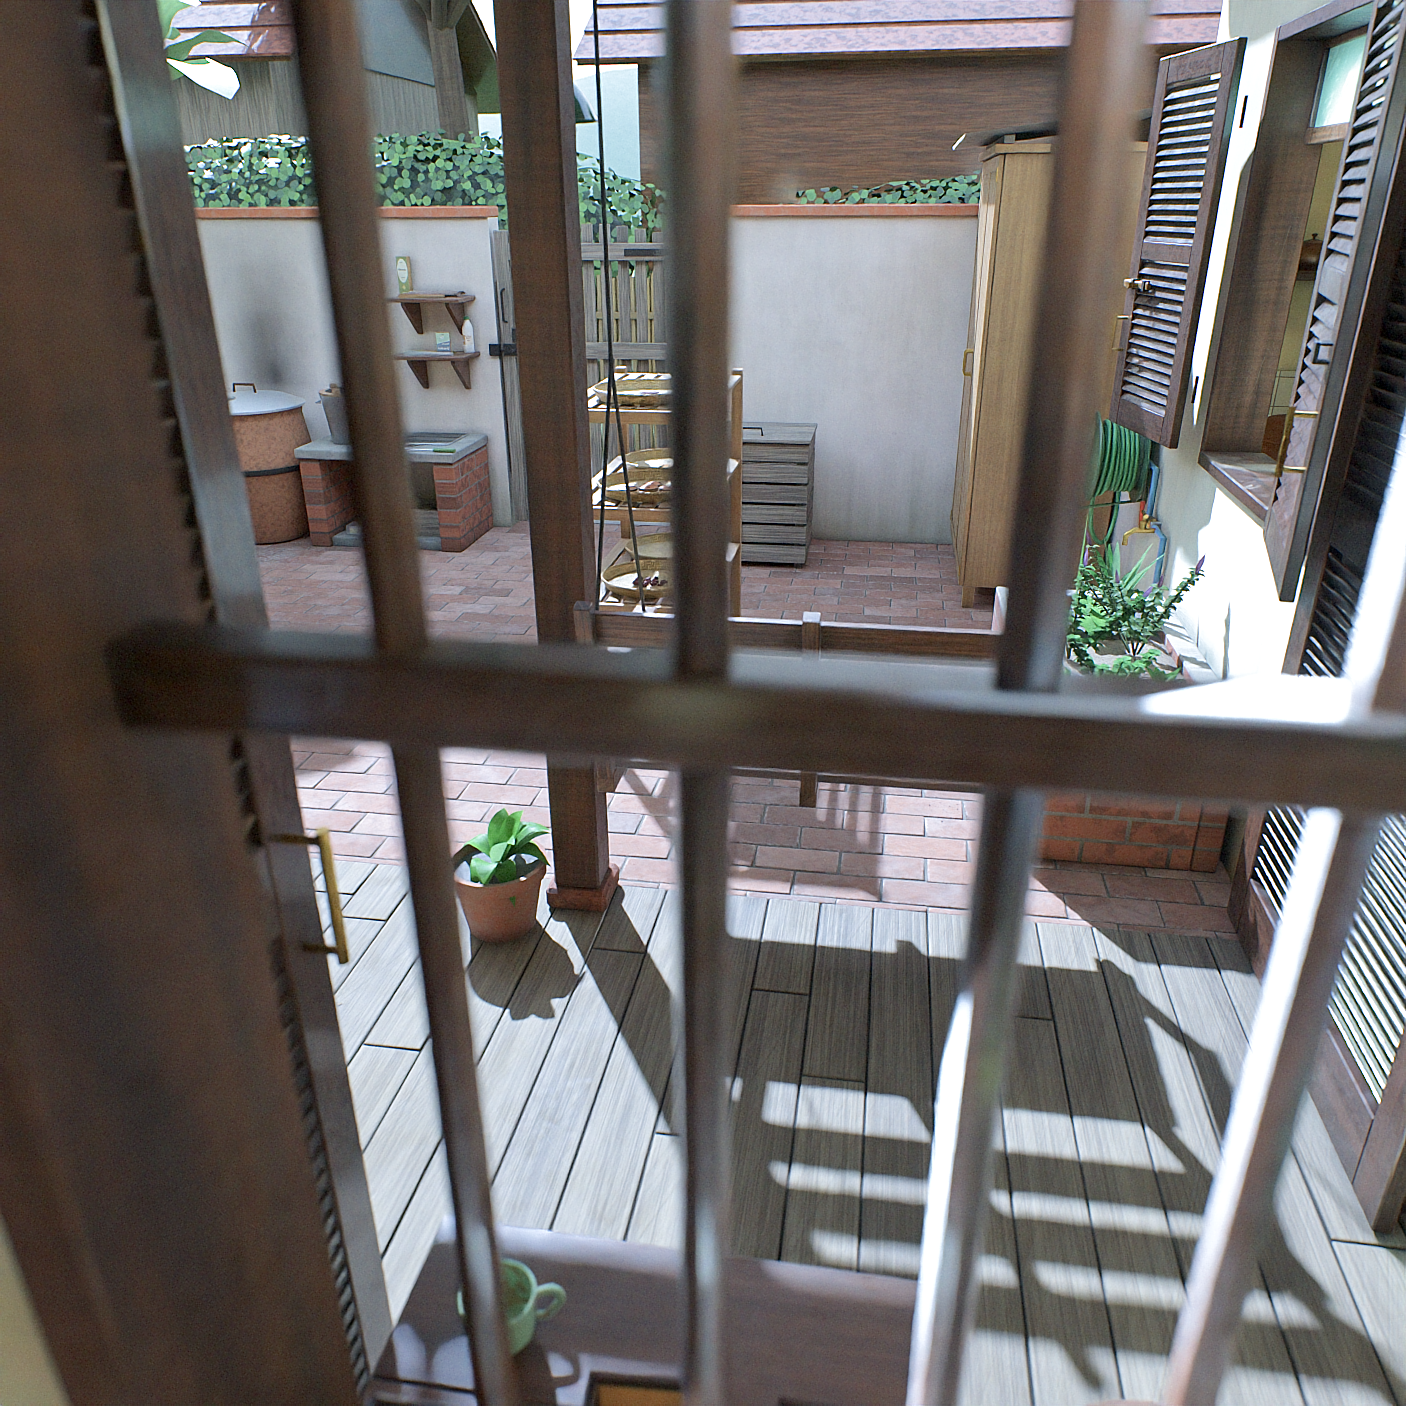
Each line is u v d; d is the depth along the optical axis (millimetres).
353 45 365
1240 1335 1790
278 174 7862
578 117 2277
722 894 476
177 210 886
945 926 2803
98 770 466
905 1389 1134
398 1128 2199
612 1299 1229
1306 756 398
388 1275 1898
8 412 406
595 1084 2306
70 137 428
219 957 563
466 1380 1145
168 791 514
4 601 410
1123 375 3811
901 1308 1217
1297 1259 1917
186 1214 549
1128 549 4472
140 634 475
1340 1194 2042
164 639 469
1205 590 3384
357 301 393
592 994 2569
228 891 568
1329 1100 2160
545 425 2376
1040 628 400
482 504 6089
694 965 488
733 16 346
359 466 417
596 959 2688
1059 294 356
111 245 454
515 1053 2392
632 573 4148
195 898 540
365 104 374
